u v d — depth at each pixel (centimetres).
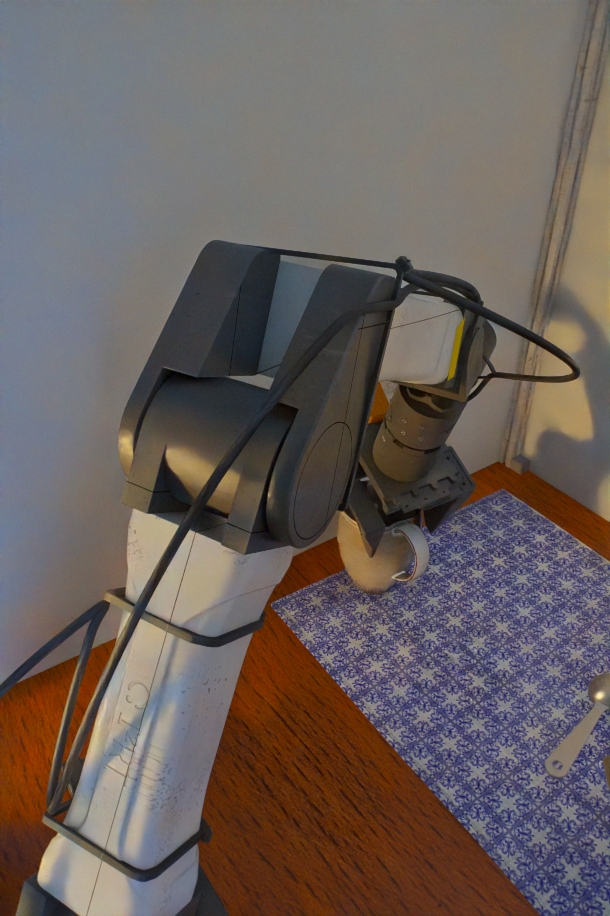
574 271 81.3
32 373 53.4
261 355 35.4
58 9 42.8
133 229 52.6
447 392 53.9
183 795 33.1
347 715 65.2
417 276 31.3
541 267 82.5
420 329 43.8
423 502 64.1
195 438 30.2
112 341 56.1
